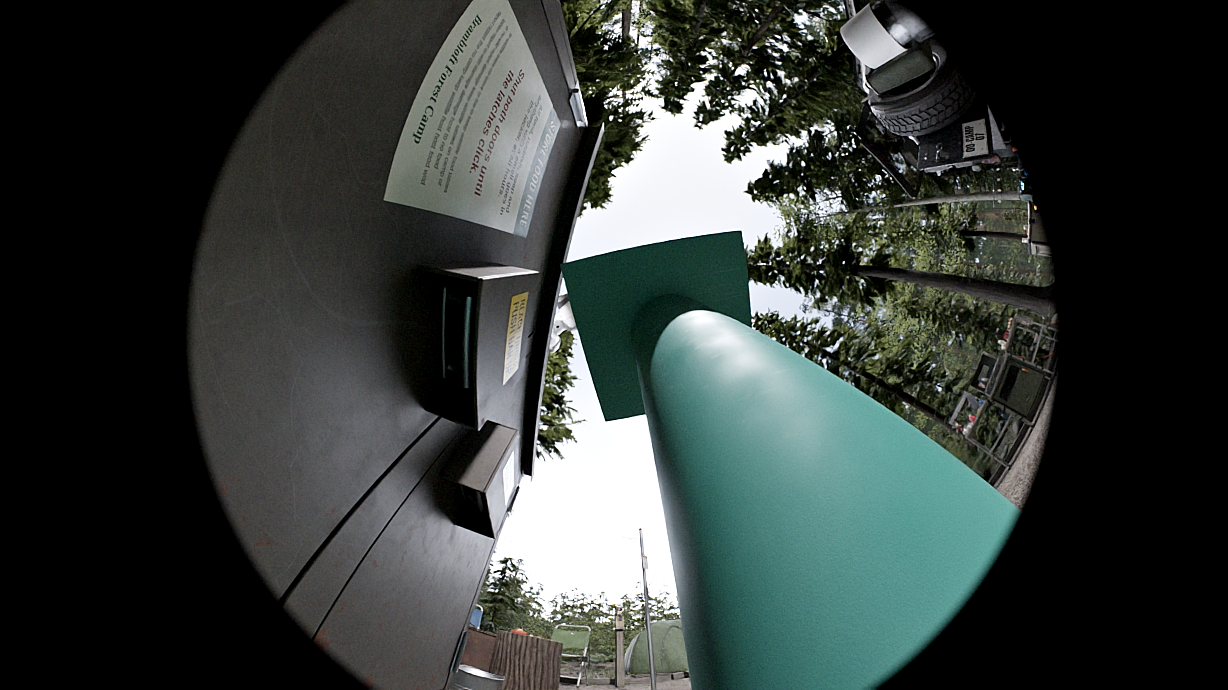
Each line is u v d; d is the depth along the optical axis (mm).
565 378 12007
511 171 229
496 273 184
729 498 69
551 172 348
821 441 61
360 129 51
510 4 70
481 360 175
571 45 3146
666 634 2734
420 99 75
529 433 683
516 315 234
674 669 1698
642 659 2071
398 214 107
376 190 82
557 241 521
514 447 327
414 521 154
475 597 288
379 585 78
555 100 240
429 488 190
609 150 8394
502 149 192
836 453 54
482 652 534
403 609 91
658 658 2053
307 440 57
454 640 160
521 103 177
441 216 151
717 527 64
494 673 343
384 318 120
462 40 67
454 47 67
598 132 421
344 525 68
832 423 65
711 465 88
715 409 110
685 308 281
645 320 341
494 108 145
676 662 1854
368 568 75
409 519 147
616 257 391
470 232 201
